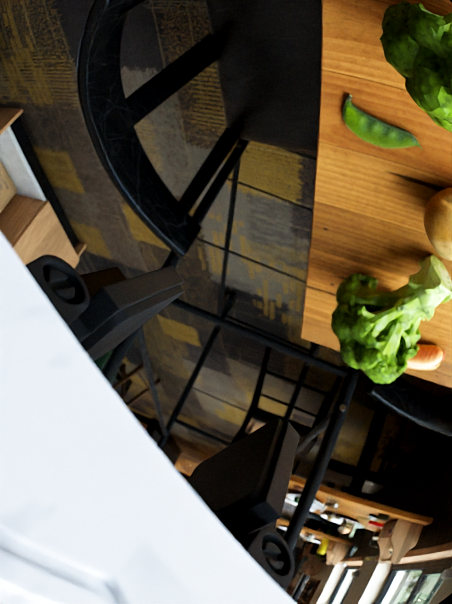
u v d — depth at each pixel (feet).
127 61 4.630
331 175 1.708
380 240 1.877
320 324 2.647
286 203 5.553
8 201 7.144
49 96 5.587
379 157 1.533
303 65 2.290
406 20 0.834
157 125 5.331
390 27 0.843
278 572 0.254
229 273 7.445
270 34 2.201
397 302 1.795
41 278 0.241
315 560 17.372
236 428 15.404
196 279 8.064
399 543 6.244
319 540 14.159
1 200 6.989
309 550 17.999
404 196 1.624
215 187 3.934
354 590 9.754
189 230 2.666
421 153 1.430
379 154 1.522
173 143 5.489
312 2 1.924
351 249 2.007
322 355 8.413
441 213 1.395
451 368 2.416
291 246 6.203
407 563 7.936
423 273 1.743
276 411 12.158
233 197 4.769
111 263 8.972
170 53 4.337
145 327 11.057
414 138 1.374
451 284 1.720
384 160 1.533
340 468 8.957
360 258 2.028
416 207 1.638
